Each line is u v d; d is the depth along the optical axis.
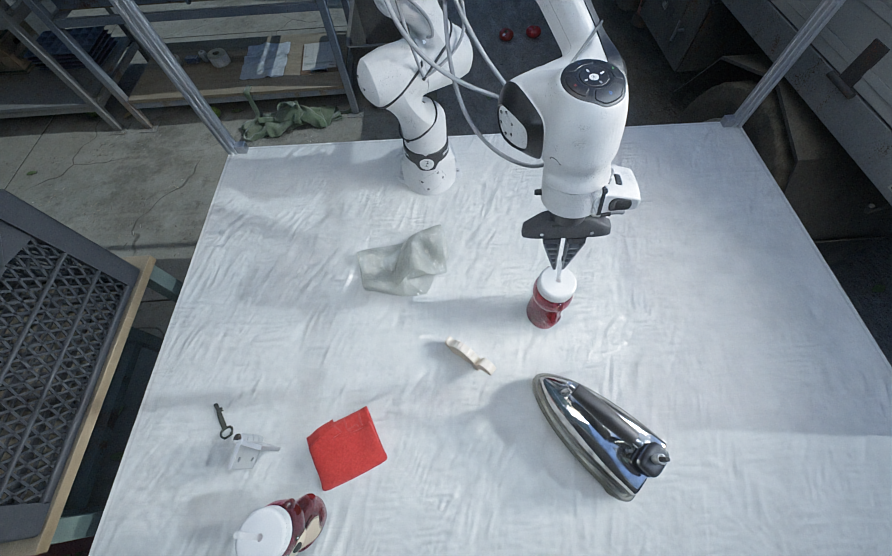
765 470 0.680
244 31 2.790
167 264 1.795
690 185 1.012
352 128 2.235
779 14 1.133
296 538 0.539
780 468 0.681
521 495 0.670
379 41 2.379
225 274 0.912
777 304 0.837
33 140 2.255
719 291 0.856
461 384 0.769
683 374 0.767
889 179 0.887
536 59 2.524
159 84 2.173
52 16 1.730
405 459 0.703
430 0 0.644
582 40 0.468
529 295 0.864
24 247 0.638
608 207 0.489
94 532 0.720
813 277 0.868
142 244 1.857
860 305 1.601
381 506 0.667
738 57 1.359
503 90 0.468
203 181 2.055
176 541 0.650
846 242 1.271
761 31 1.199
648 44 2.580
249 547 0.504
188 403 0.764
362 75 0.702
